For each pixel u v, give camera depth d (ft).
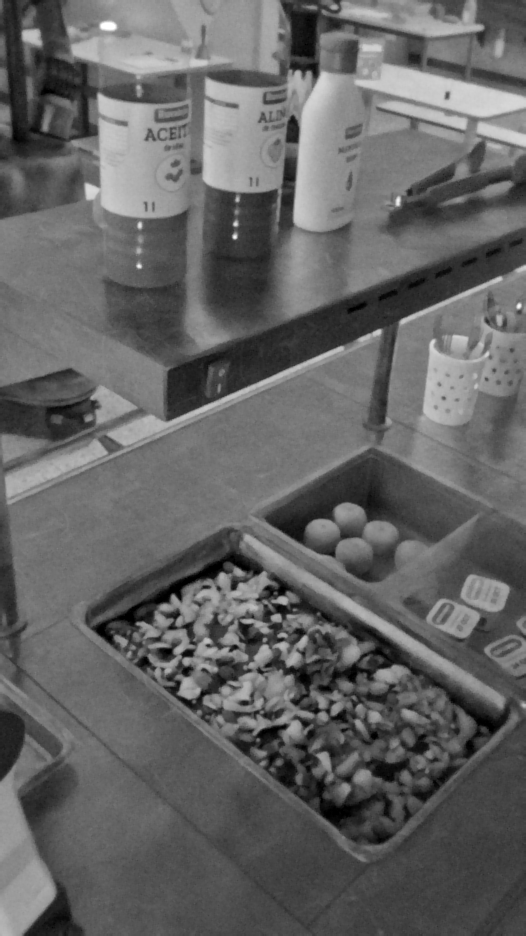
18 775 3.494
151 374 2.654
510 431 5.837
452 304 7.412
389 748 3.922
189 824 3.373
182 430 5.581
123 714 3.769
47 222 3.463
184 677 4.170
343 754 3.740
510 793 3.582
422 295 3.426
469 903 3.195
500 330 5.976
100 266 3.154
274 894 3.173
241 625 4.468
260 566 4.788
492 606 4.616
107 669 3.964
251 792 3.504
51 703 3.790
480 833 3.426
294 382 6.169
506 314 6.230
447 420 5.828
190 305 2.946
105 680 3.912
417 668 4.263
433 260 3.415
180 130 2.794
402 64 30.552
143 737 3.681
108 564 4.525
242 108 3.005
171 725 3.740
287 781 3.750
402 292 3.319
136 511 4.890
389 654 4.354
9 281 3.005
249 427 5.662
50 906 2.573
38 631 4.121
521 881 3.329
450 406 5.771
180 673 4.177
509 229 3.757
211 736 3.696
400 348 6.697
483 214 3.891
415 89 17.245
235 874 3.224
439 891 3.224
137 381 2.711
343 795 3.609
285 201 3.852
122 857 3.247
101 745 3.635
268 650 4.306
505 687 4.037
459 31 22.369
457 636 4.428
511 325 6.257
